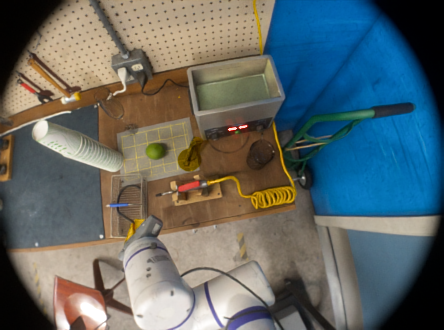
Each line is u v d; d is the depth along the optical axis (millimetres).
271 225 1546
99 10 419
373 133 809
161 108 797
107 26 468
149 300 286
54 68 575
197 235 1548
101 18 441
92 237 692
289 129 1690
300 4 558
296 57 811
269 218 1558
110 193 728
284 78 951
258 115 622
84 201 722
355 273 1204
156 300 289
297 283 1446
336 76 974
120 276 1493
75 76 638
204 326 361
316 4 560
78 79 655
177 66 713
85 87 704
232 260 1500
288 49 757
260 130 698
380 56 669
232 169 734
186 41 610
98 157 611
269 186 716
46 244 689
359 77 816
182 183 682
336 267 1454
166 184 729
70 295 988
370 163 862
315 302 1408
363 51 749
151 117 789
